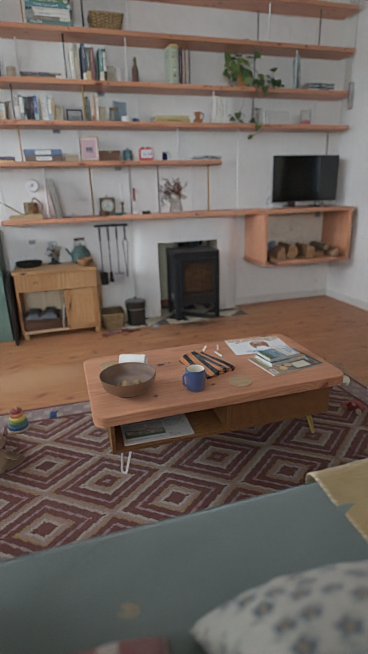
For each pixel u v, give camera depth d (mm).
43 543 1506
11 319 3620
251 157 4060
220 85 3528
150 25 3467
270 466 1885
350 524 1002
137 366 1783
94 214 3732
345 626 519
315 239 4547
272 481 1789
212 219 4029
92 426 2244
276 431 2151
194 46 3498
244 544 963
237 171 3809
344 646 487
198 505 1666
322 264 4671
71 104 3470
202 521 1036
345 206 4024
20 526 1586
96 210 3782
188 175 3932
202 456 1968
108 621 794
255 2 3475
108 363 1981
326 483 1130
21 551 1476
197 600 832
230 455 1970
